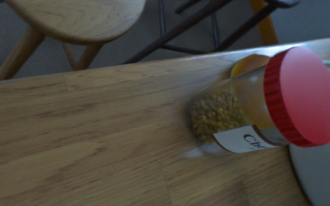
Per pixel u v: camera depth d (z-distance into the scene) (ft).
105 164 1.010
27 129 0.912
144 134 1.108
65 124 0.972
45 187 0.903
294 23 6.374
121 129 1.066
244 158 1.332
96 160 0.998
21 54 2.378
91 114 1.023
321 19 6.005
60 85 0.991
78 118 0.998
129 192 1.032
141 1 2.463
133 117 1.100
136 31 5.171
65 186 0.932
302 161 1.412
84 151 0.984
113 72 1.098
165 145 1.143
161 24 4.301
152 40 5.300
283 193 1.409
